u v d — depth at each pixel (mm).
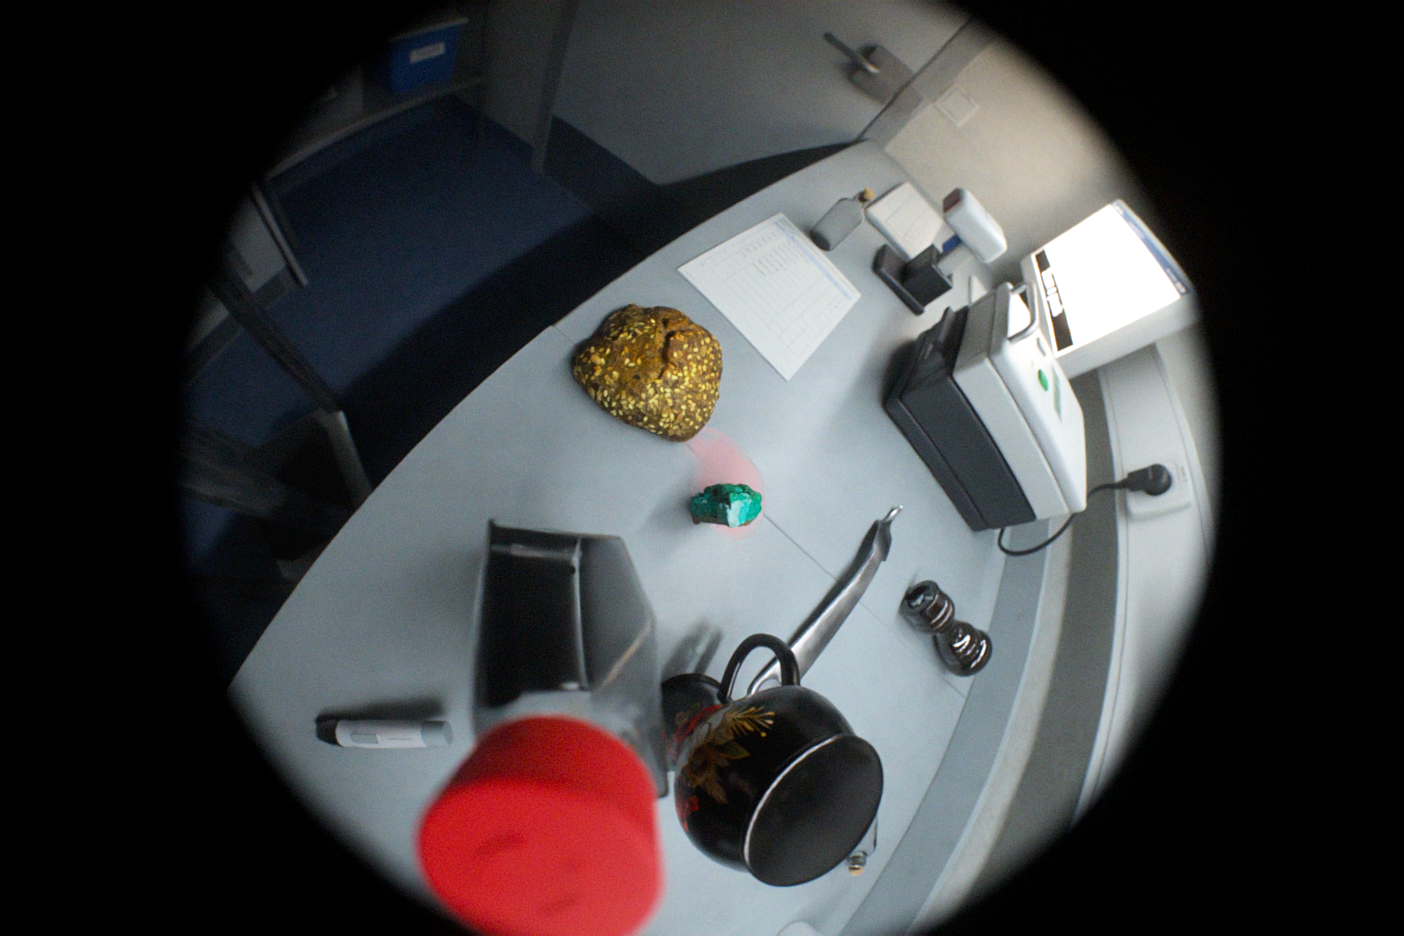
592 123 1079
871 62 564
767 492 328
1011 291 343
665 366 275
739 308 366
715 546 297
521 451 257
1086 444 463
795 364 375
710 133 940
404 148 1146
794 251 430
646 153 1095
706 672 268
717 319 355
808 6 531
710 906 205
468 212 1211
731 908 210
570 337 293
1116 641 237
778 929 213
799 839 113
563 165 1290
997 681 355
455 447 239
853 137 755
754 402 346
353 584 188
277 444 614
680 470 301
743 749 136
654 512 285
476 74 972
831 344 411
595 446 280
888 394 432
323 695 158
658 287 338
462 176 1233
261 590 489
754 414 343
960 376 324
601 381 269
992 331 322
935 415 372
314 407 858
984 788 268
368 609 189
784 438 349
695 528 294
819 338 401
